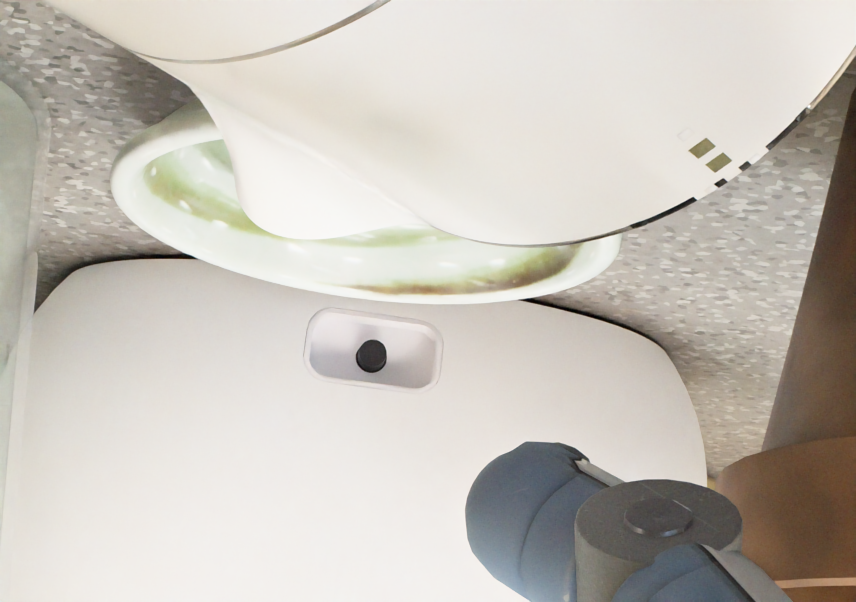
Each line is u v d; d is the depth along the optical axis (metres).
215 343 0.400
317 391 0.397
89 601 0.403
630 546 0.173
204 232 0.333
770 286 0.376
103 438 0.400
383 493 0.396
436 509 0.397
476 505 0.194
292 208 0.173
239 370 0.398
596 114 0.132
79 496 0.401
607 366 0.411
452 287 0.343
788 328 0.406
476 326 0.404
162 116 0.323
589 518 0.179
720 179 0.144
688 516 0.176
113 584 0.401
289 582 0.399
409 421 0.397
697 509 0.178
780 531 0.229
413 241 0.341
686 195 0.146
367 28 0.119
